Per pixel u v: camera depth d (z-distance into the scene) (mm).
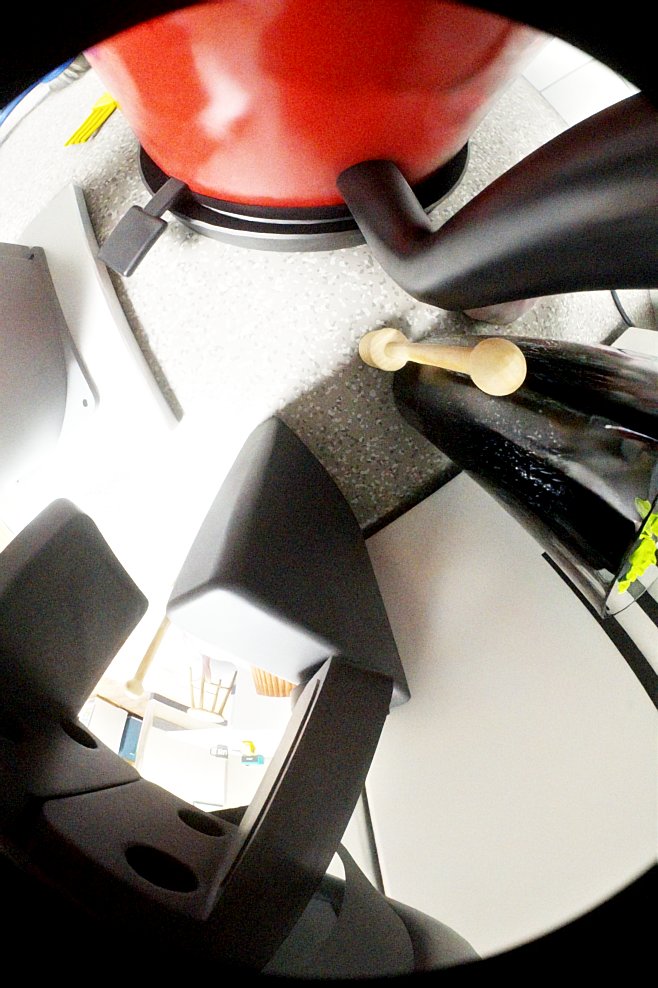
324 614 62
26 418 81
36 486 134
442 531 142
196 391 140
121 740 2320
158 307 114
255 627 50
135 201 77
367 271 120
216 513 73
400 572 141
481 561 114
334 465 170
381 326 135
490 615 93
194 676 1980
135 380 119
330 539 98
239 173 52
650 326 129
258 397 146
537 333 139
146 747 1612
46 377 88
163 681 2057
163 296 112
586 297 124
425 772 59
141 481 160
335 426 159
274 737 629
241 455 114
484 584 105
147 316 115
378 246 65
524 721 55
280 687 153
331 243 101
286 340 134
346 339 137
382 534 173
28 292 64
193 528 180
